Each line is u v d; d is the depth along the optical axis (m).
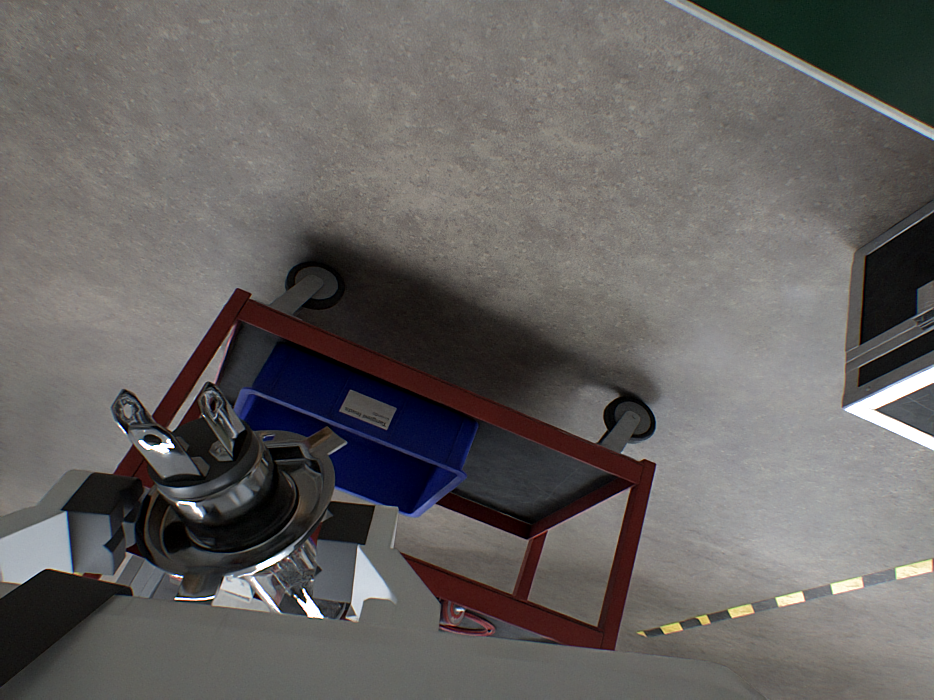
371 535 0.174
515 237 1.317
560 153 1.149
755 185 1.106
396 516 0.182
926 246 1.013
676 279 1.300
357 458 1.692
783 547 1.983
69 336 2.053
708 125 1.047
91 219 1.594
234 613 0.138
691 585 2.335
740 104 1.010
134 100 1.286
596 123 1.090
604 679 0.134
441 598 1.289
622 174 1.151
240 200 1.424
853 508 1.744
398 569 0.165
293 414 1.687
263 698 0.123
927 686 2.509
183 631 0.133
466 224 1.322
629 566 1.386
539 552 1.795
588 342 1.501
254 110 1.236
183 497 0.166
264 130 1.266
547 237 1.298
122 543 0.181
